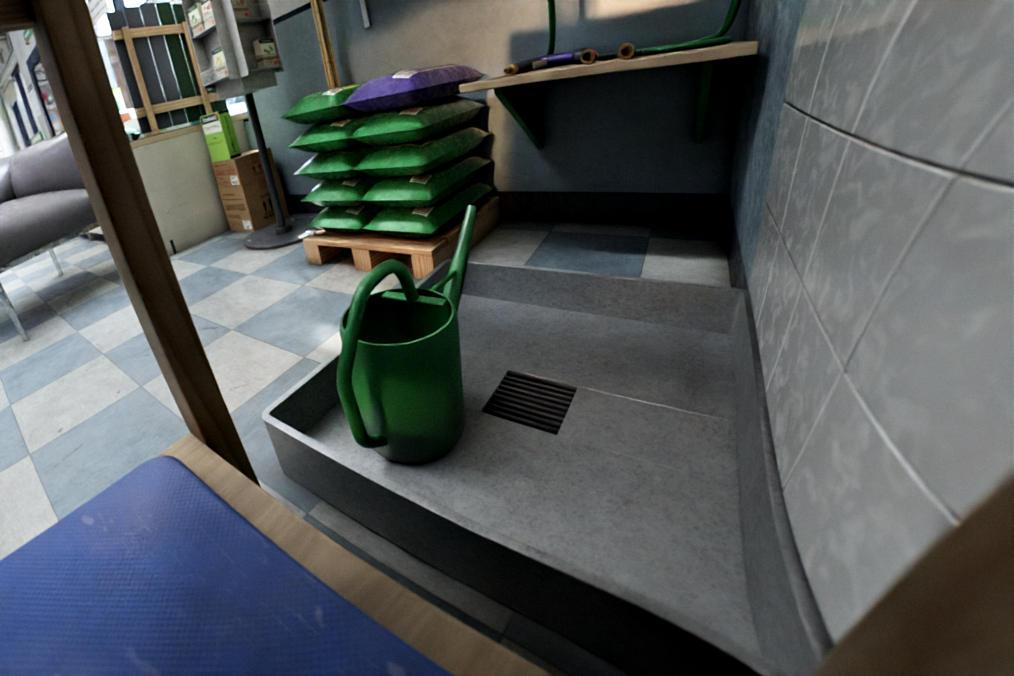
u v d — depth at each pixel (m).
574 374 0.644
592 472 0.471
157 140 1.963
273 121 2.138
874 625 0.118
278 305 1.264
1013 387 0.155
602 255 1.066
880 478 0.200
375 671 0.207
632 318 0.724
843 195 0.279
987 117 0.184
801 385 0.300
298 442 0.553
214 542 0.321
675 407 0.515
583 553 0.382
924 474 0.179
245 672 0.219
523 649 0.341
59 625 0.262
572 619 0.320
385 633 0.229
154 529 0.343
